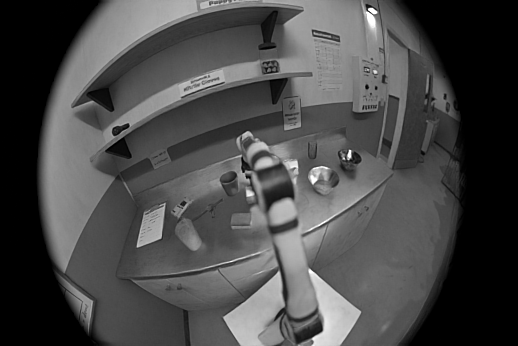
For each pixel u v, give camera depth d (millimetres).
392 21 480
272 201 214
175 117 706
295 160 770
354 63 745
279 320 296
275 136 938
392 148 1702
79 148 341
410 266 647
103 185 532
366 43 670
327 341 280
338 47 686
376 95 868
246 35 581
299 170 858
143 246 586
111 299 310
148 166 784
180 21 315
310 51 688
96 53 285
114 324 232
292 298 190
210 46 569
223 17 400
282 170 222
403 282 593
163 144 755
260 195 213
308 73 550
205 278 580
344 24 582
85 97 296
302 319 174
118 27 285
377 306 602
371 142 1266
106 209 522
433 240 595
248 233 593
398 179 1573
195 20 352
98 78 279
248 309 464
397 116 1408
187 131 768
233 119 813
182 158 837
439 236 545
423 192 1140
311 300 180
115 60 280
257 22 522
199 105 718
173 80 602
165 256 539
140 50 354
